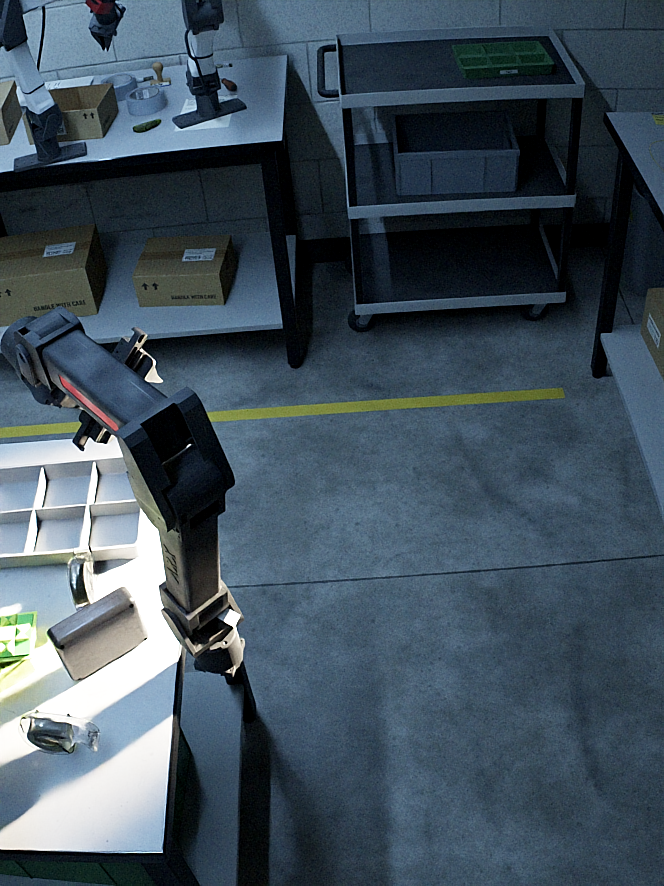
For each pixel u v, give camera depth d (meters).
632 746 1.949
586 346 2.903
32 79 2.166
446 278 2.968
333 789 1.931
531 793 1.893
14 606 1.260
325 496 2.526
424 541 2.397
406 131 2.810
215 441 0.890
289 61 2.769
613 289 2.553
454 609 2.243
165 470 0.885
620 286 3.118
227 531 2.459
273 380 2.875
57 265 2.773
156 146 2.342
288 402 2.800
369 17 2.676
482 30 2.671
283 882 1.788
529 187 2.689
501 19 2.688
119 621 1.149
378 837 1.847
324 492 2.537
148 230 3.185
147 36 2.683
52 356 0.947
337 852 1.829
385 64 2.566
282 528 2.456
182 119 2.422
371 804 1.901
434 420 2.708
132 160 2.326
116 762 1.085
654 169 2.022
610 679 2.073
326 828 1.868
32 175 2.336
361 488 2.539
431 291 2.923
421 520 2.447
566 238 2.692
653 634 2.149
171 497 0.871
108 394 0.890
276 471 2.603
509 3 2.651
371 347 2.958
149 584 1.277
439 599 2.266
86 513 1.335
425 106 2.895
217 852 1.664
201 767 1.793
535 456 2.583
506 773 1.930
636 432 2.375
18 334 0.978
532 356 2.883
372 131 2.954
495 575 2.306
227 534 2.452
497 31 2.673
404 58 2.591
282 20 2.672
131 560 1.308
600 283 3.135
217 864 1.647
